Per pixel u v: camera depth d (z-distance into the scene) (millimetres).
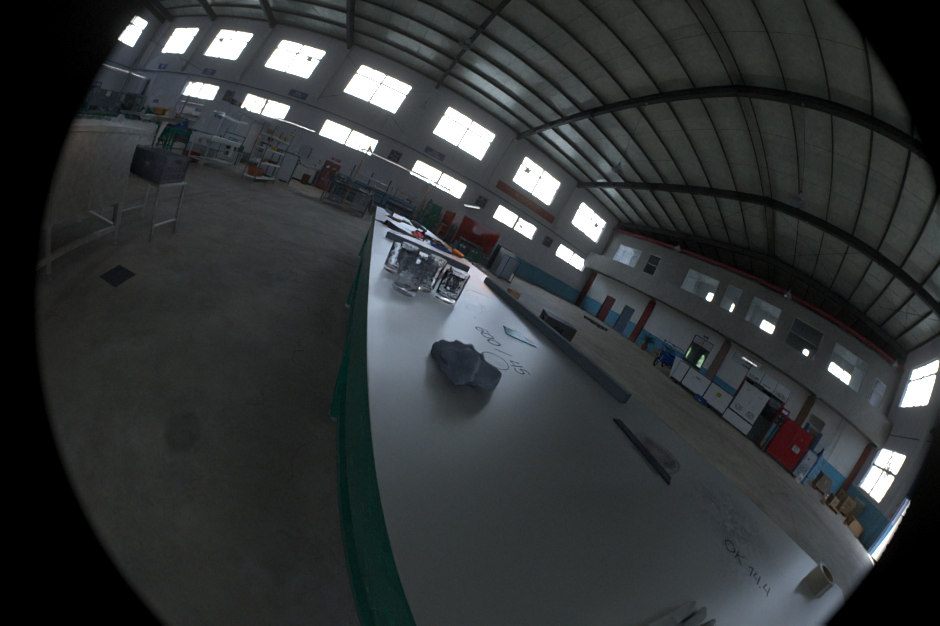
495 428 379
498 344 751
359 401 370
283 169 7359
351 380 499
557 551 198
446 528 187
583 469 364
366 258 1220
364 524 221
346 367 981
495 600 127
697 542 234
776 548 179
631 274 17166
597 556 199
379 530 181
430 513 196
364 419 313
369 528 204
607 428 549
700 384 7872
